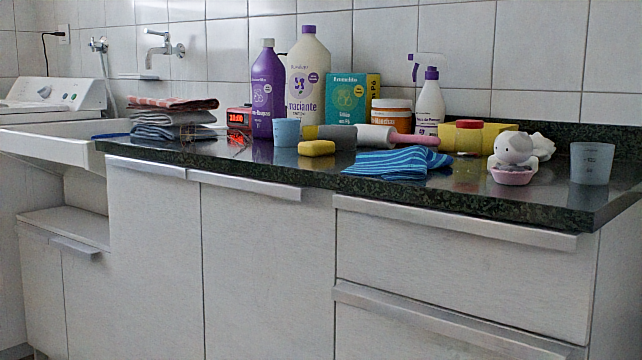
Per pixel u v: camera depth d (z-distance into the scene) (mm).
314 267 1130
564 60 1287
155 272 1472
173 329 1456
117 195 1534
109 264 1671
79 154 1577
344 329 1104
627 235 945
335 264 1099
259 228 1212
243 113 1761
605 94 1244
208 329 1366
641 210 1008
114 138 1534
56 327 1936
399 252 1002
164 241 1430
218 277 1318
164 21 2137
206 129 1476
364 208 994
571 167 1123
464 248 924
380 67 1585
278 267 1193
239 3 1886
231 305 1302
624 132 1213
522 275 870
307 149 1231
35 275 1983
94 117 2248
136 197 1480
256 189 1153
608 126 1231
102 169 1592
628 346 1065
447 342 967
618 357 1007
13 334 2109
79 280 1795
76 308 1831
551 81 1310
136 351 1578
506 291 890
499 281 895
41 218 1959
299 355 1189
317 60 1583
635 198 958
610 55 1228
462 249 927
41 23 2698
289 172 1104
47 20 2660
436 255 958
